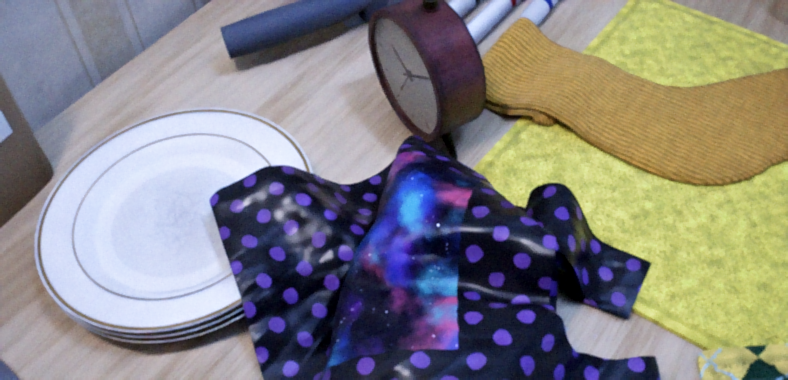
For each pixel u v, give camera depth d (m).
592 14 0.667
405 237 0.430
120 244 0.501
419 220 0.432
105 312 0.451
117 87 0.643
